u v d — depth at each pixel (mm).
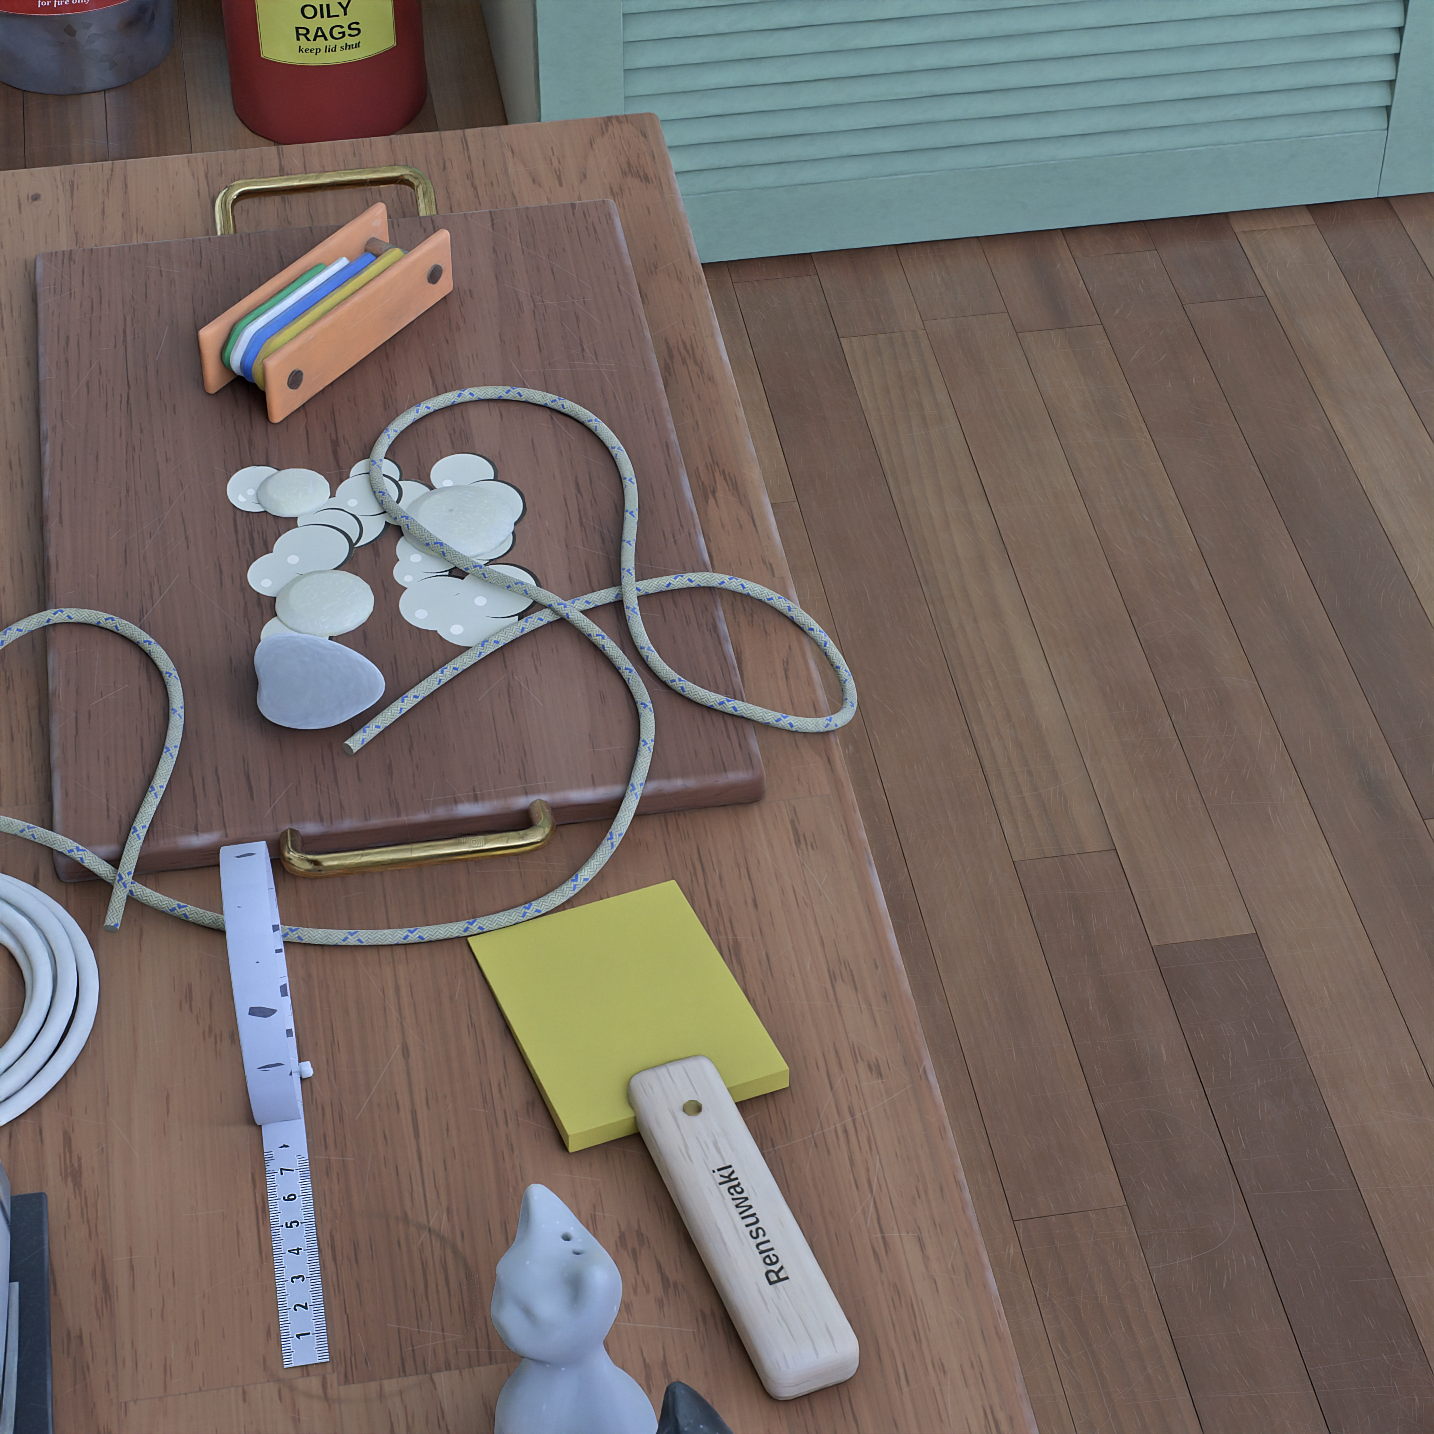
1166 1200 2098
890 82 2752
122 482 1176
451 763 1069
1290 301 2818
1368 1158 2123
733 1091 973
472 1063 993
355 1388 905
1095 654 2483
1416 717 2432
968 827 2346
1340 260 2863
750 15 2684
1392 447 2669
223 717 1085
